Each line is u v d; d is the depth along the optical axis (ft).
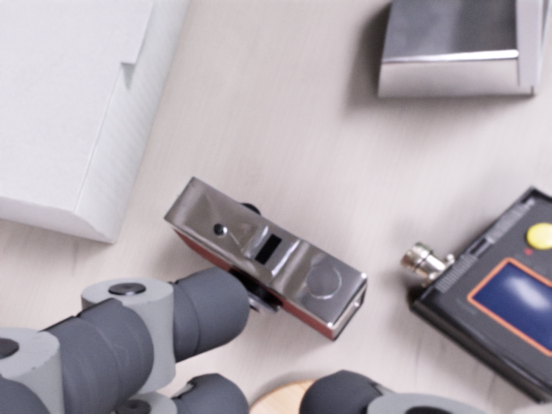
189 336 0.426
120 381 0.360
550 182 1.036
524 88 1.053
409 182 1.108
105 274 1.266
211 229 0.990
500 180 1.061
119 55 1.117
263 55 1.266
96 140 1.093
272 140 1.214
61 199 1.084
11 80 1.187
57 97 1.141
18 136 1.149
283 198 1.178
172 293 0.415
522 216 0.935
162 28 1.249
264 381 1.106
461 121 1.105
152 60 1.239
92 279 1.273
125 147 1.212
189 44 1.332
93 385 0.333
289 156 1.194
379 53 1.185
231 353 1.138
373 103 1.165
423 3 1.042
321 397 0.471
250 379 1.115
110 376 0.347
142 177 1.293
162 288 0.423
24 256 1.343
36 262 1.329
